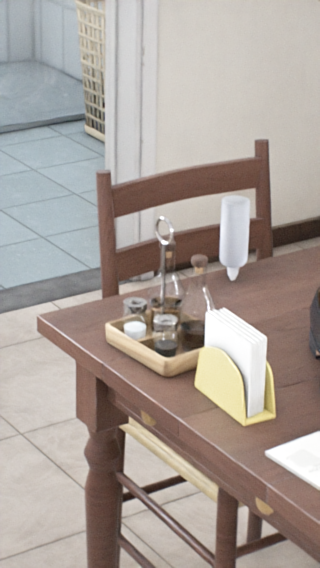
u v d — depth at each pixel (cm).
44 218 500.9
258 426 215.7
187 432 215.9
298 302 256.2
